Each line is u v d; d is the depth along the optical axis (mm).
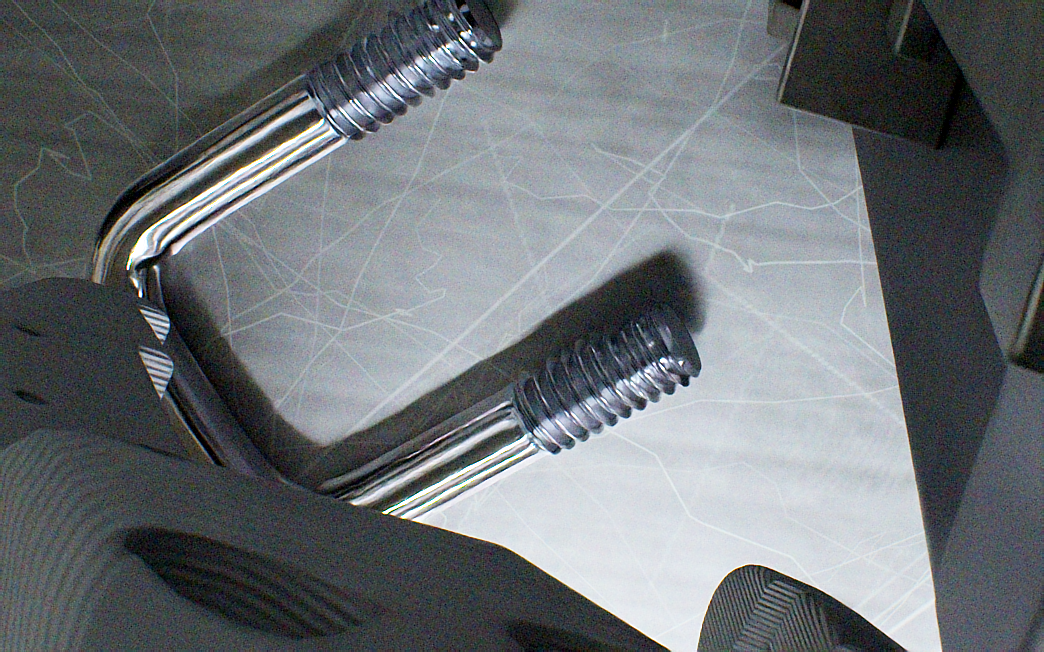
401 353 164
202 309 164
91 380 91
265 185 155
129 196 156
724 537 166
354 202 160
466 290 162
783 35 74
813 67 61
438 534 59
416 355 164
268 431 167
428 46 148
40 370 89
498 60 156
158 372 101
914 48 55
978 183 52
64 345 94
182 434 160
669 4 153
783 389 161
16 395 84
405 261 161
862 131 88
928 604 166
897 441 162
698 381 162
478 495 167
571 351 159
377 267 162
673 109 156
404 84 150
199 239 163
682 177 157
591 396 156
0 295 99
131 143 161
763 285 159
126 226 156
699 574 167
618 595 168
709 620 126
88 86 160
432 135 158
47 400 86
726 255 159
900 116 61
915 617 166
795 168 156
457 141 158
